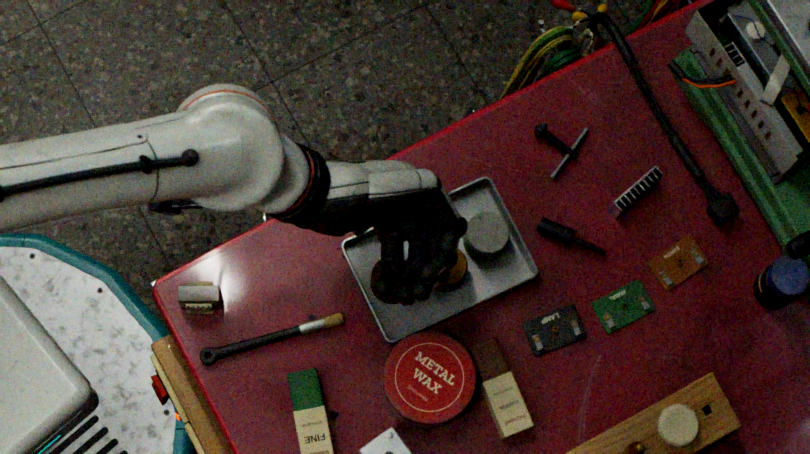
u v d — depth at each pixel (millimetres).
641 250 1275
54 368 1394
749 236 1258
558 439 1265
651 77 1295
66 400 1389
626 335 1267
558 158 1300
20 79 2262
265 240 1337
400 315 1302
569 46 1386
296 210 1064
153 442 1874
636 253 1275
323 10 2193
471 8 2153
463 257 1271
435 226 1182
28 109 2252
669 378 1254
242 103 982
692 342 1255
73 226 2211
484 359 1265
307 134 2169
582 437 1261
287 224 1335
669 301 1264
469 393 1250
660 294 1266
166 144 964
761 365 1240
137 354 1895
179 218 2184
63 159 933
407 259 1227
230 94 1005
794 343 1237
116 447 1882
